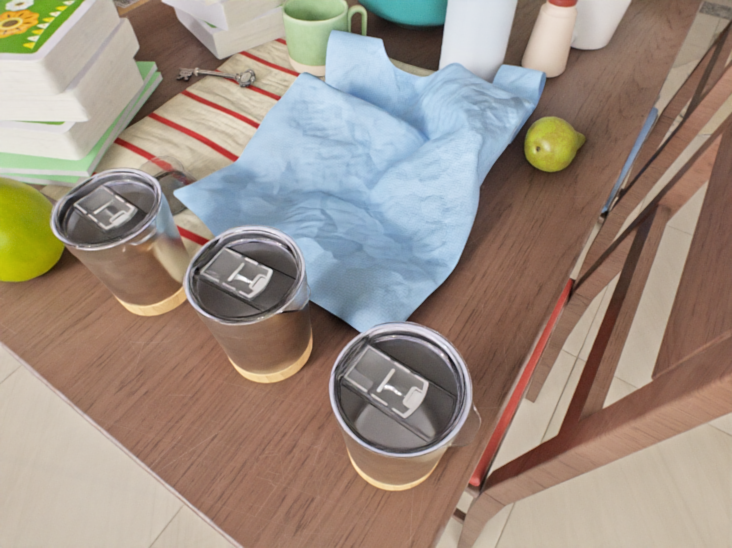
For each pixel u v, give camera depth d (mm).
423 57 718
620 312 531
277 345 359
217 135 610
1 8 540
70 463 1098
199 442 380
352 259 458
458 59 631
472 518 762
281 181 550
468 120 495
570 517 1023
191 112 639
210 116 634
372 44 604
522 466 537
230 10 675
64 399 404
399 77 620
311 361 422
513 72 611
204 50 736
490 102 515
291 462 371
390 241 489
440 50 729
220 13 673
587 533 1004
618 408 380
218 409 397
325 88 552
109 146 598
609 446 385
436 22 703
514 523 1017
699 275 375
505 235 507
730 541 991
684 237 1488
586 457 419
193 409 397
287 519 347
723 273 336
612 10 673
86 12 532
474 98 516
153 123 625
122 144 600
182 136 609
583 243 500
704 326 320
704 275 366
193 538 1005
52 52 485
